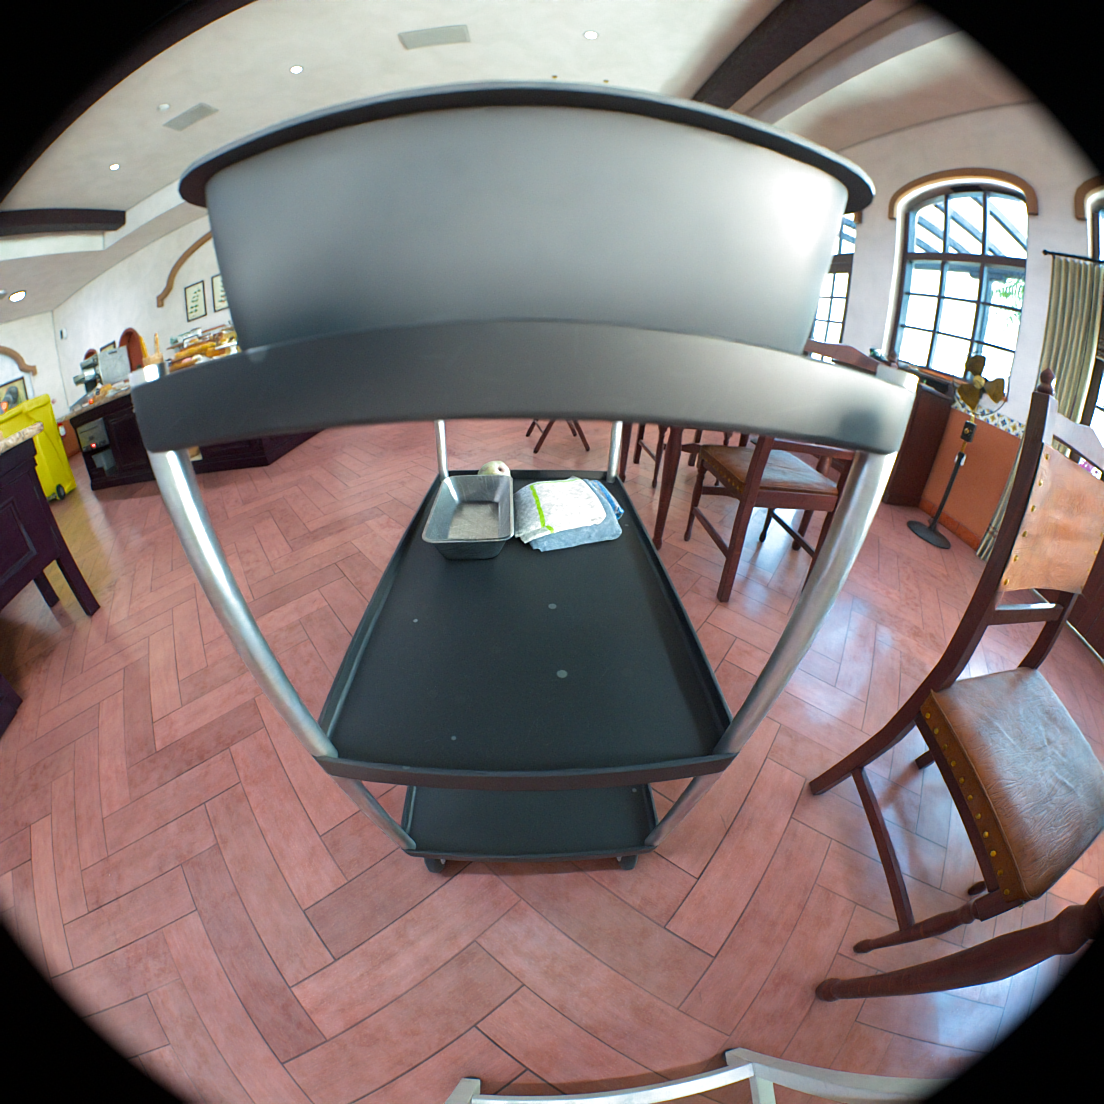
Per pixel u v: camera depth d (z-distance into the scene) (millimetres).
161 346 4082
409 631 499
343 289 133
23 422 1490
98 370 1933
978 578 1506
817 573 224
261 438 2411
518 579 608
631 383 144
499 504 824
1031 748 281
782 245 124
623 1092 183
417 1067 238
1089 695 631
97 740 583
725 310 147
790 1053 216
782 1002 318
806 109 1550
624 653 482
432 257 129
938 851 479
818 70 1098
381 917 488
